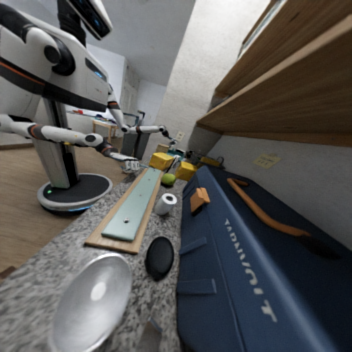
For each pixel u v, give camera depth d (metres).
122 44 1.974
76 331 0.083
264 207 0.180
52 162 0.649
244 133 0.621
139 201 0.263
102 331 0.082
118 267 0.123
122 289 0.108
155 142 1.080
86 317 0.094
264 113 0.278
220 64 0.686
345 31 0.082
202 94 0.792
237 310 0.079
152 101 3.694
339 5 0.224
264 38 0.331
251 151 0.521
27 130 0.328
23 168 1.156
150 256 0.173
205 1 0.555
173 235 0.235
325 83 0.132
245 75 0.517
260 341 0.063
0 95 0.283
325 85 0.135
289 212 0.192
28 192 0.923
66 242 0.169
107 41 2.030
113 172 1.618
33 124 0.338
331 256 0.106
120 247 0.173
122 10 1.314
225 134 0.867
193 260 0.154
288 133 0.371
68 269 0.143
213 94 0.783
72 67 0.344
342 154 0.244
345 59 0.100
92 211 0.230
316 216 0.235
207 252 0.135
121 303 0.097
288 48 0.337
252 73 0.490
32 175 1.105
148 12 1.236
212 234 0.143
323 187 0.247
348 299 0.077
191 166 0.511
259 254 0.092
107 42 2.061
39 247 0.630
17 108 0.316
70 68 0.341
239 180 0.264
